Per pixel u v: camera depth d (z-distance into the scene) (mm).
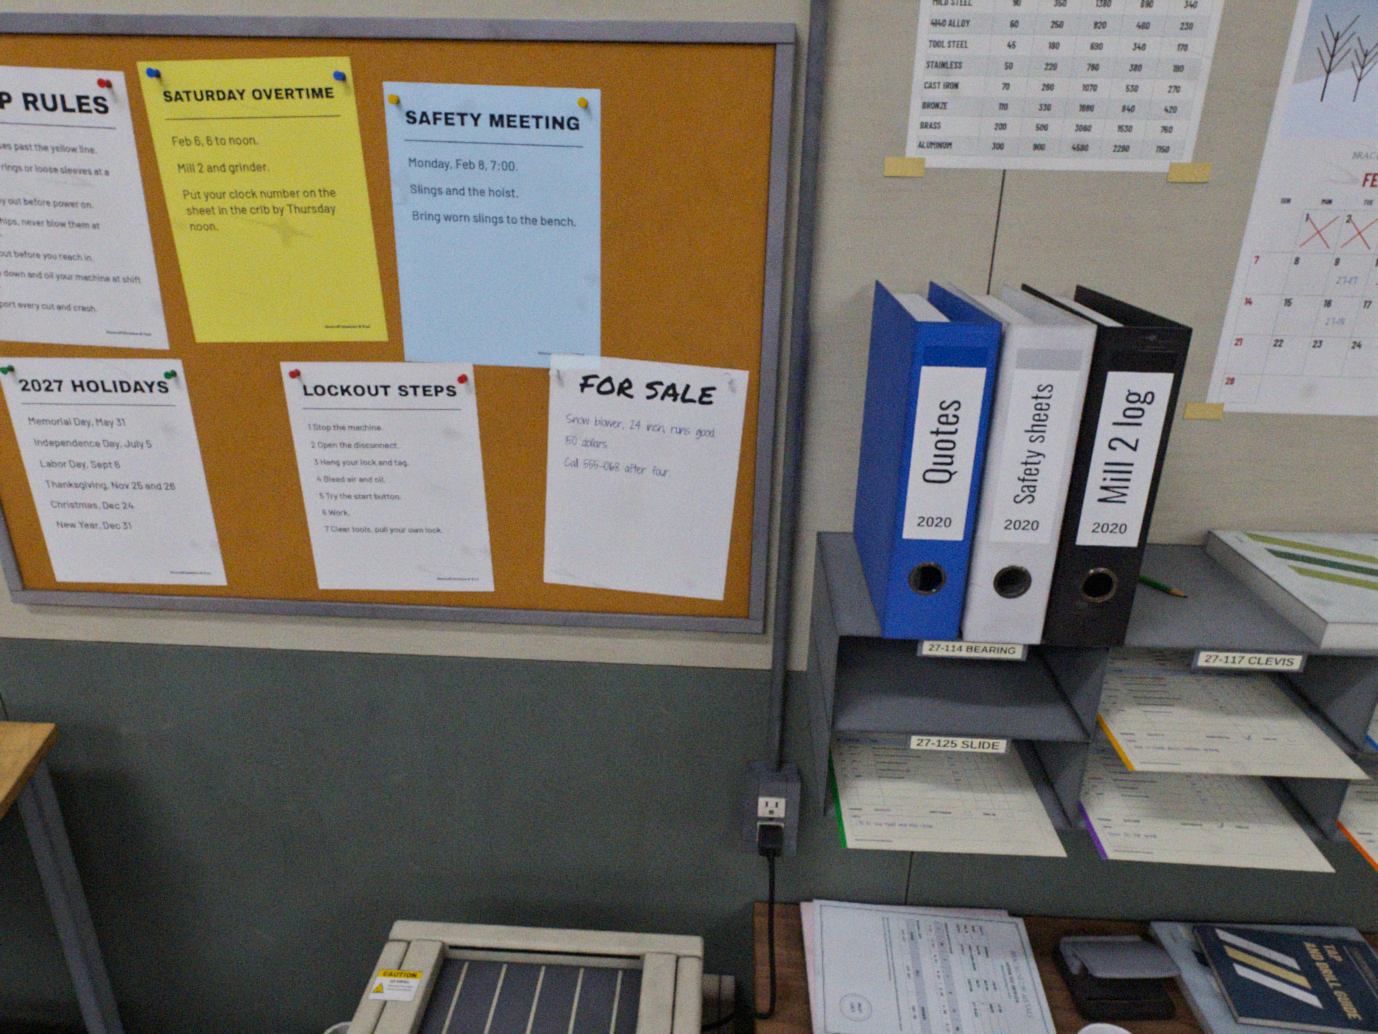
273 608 1154
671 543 1099
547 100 927
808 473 1071
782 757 1218
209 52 926
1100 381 765
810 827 1257
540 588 1130
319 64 925
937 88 915
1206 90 904
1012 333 754
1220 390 1010
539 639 1171
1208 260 962
